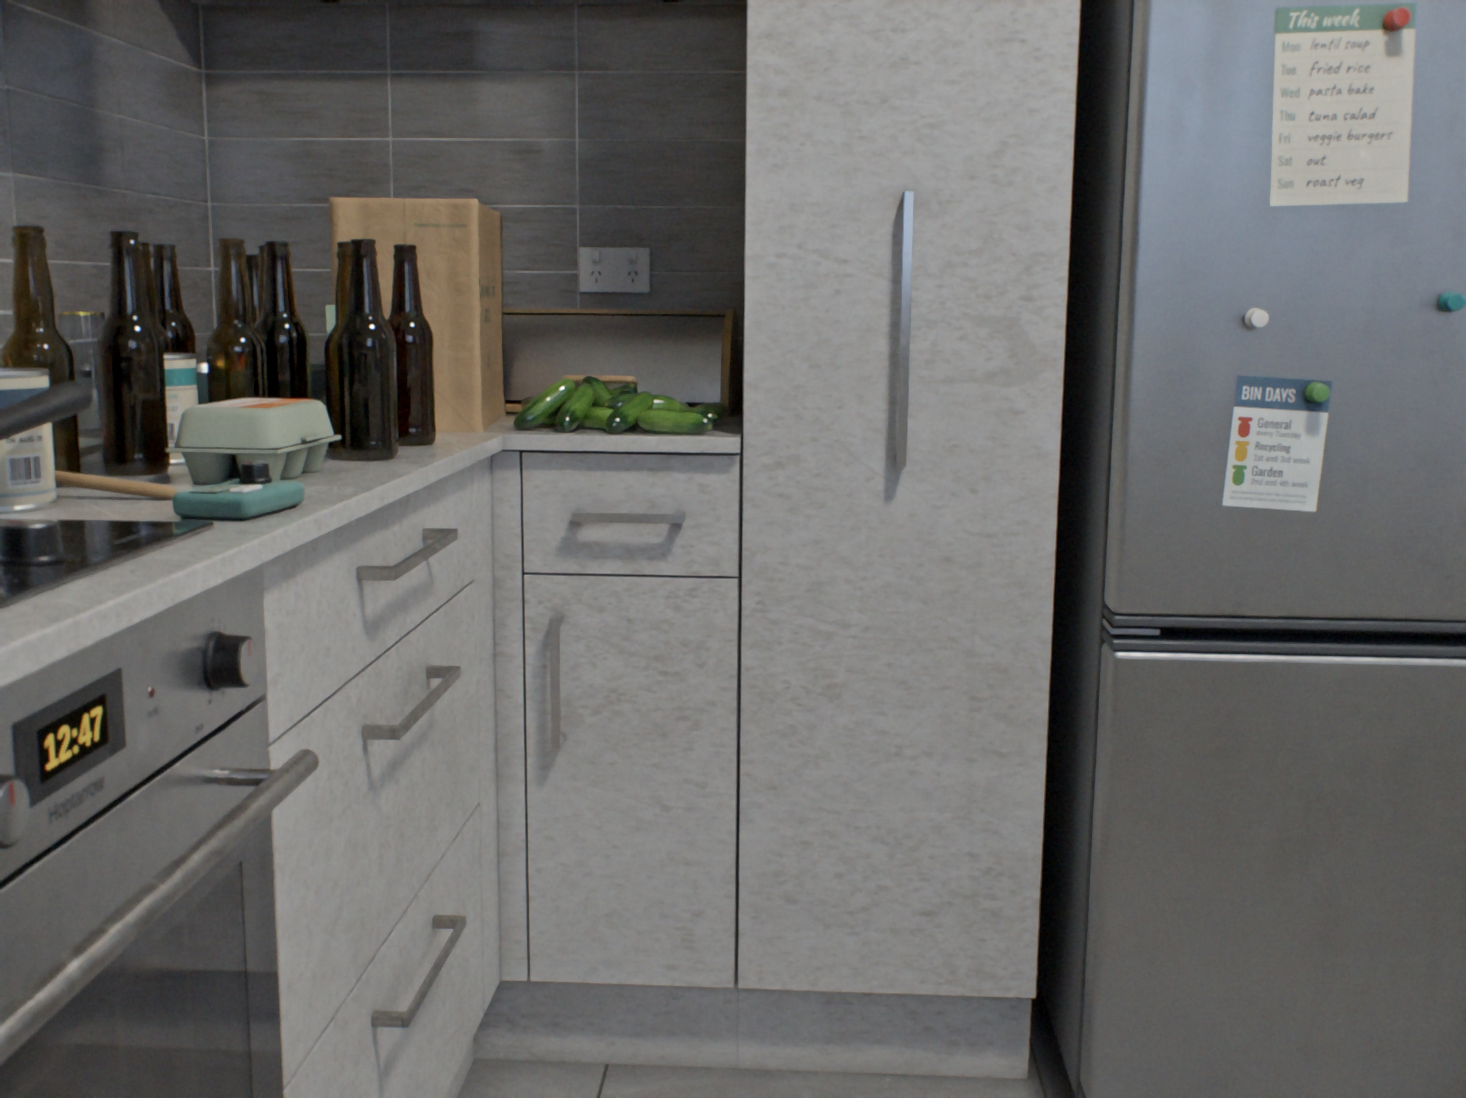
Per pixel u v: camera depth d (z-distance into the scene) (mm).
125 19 2173
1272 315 1685
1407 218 1660
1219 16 1636
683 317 2301
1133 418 1712
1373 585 1728
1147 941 1813
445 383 1925
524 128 2432
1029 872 1974
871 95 1824
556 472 1922
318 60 2433
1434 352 1681
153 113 2269
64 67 2002
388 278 1899
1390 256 1667
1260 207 1667
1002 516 1899
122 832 914
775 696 1954
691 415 1907
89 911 874
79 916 862
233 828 945
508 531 1938
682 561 1932
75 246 2039
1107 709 1775
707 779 1978
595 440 1892
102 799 884
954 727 1947
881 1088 2048
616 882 2008
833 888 1992
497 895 2012
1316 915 1796
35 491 1202
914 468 1895
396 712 1509
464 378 1921
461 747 1791
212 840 918
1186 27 1640
